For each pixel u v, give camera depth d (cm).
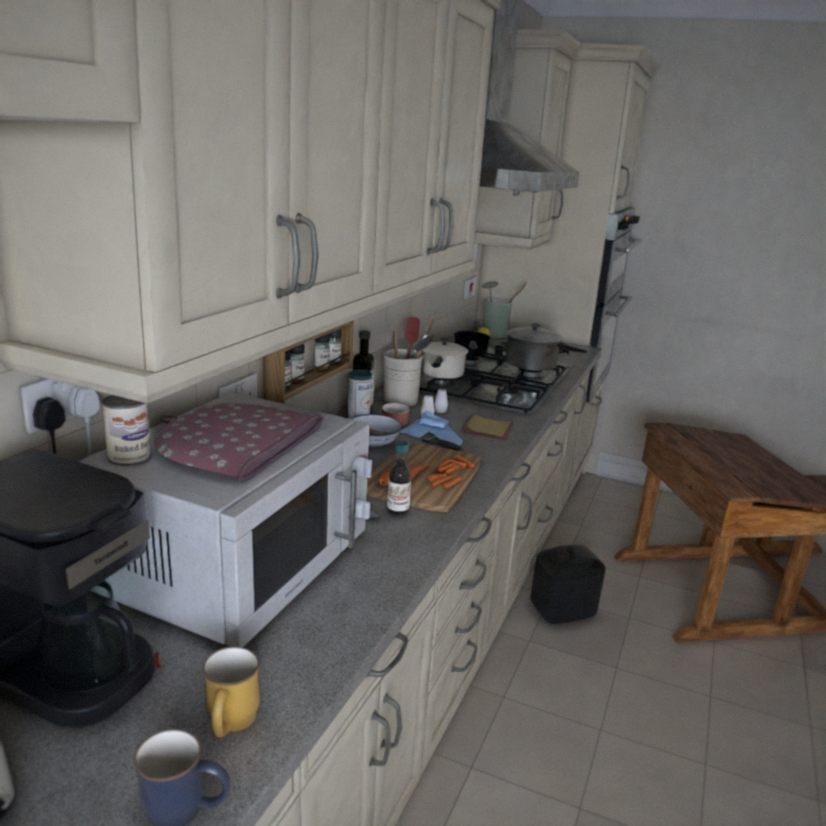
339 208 141.8
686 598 297.2
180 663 115.0
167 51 90.9
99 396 133.1
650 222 356.7
